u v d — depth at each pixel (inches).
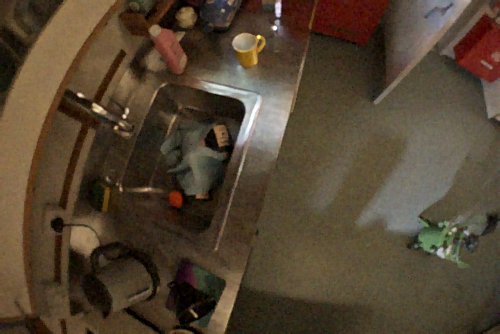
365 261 48.84
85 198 19.58
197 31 30.56
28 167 4.61
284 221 53.67
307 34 30.16
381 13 53.99
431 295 41.52
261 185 22.82
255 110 25.68
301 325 41.90
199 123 32.26
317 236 52.09
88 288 10.16
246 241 20.65
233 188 22.53
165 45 21.67
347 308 43.47
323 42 74.18
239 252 20.19
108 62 20.82
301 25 30.82
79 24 6.14
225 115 32.61
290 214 54.33
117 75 23.17
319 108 64.96
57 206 14.77
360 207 54.59
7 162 3.36
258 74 27.61
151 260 19.23
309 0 33.09
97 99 20.46
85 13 6.23
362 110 64.83
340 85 67.86
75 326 10.57
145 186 27.72
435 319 36.70
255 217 21.60
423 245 44.00
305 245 51.25
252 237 20.82
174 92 29.50
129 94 26.14
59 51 5.54
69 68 6.40
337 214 54.11
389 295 43.89
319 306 44.27
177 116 32.76
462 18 56.51
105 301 10.04
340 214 54.09
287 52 28.89
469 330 28.29
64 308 10.42
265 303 44.95
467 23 52.99
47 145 13.51
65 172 16.43
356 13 57.79
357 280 46.81
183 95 30.02
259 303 44.93
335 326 41.18
